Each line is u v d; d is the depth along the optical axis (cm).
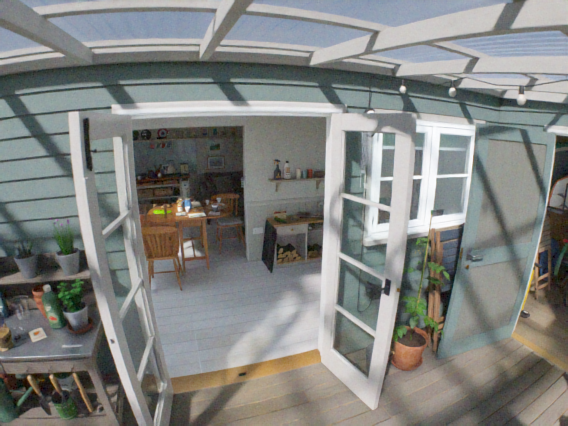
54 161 146.2
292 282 384.1
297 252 459.4
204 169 673.9
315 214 434.1
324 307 231.1
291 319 307.2
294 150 429.0
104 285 110.9
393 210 162.5
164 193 601.2
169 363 235.3
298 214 453.6
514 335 257.9
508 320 248.4
